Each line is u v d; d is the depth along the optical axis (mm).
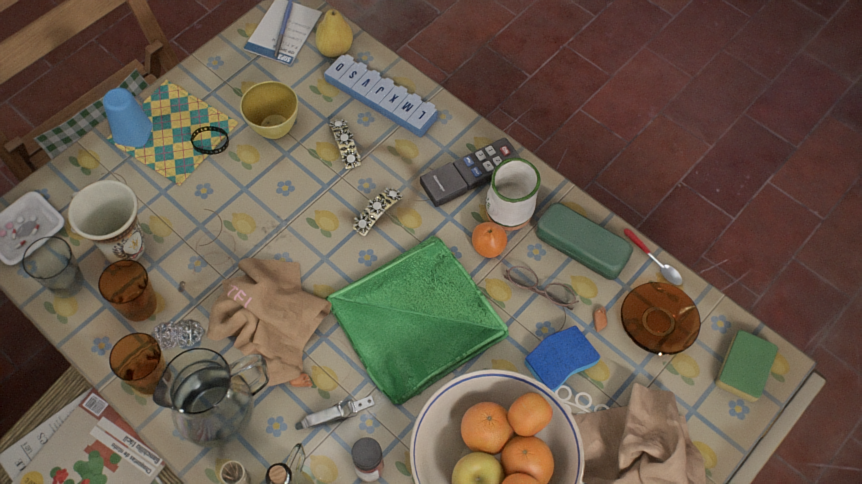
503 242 1489
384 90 1647
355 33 1746
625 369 1422
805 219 2409
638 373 1419
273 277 1459
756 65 2653
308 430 1378
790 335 2253
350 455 1359
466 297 1462
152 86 1688
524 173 1517
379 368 1413
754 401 1388
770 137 2533
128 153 1615
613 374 1418
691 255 2359
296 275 1492
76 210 1399
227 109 1662
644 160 2499
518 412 1254
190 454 1361
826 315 2278
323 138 1631
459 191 1557
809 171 2479
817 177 2470
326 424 1382
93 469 1652
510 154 1584
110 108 1539
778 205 2429
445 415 1333
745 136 2535
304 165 1604
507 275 1482
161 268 1509
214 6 2770
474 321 1443
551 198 1570
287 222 1549
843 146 2518
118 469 1652
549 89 2615
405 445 1366
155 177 1593
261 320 1401
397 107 1629
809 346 2239
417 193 1576
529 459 1244
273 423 1383
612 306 1473
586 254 1474
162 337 1447
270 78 1695
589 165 2492
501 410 1288
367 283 1475
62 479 1644
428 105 1631
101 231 1473
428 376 1406
